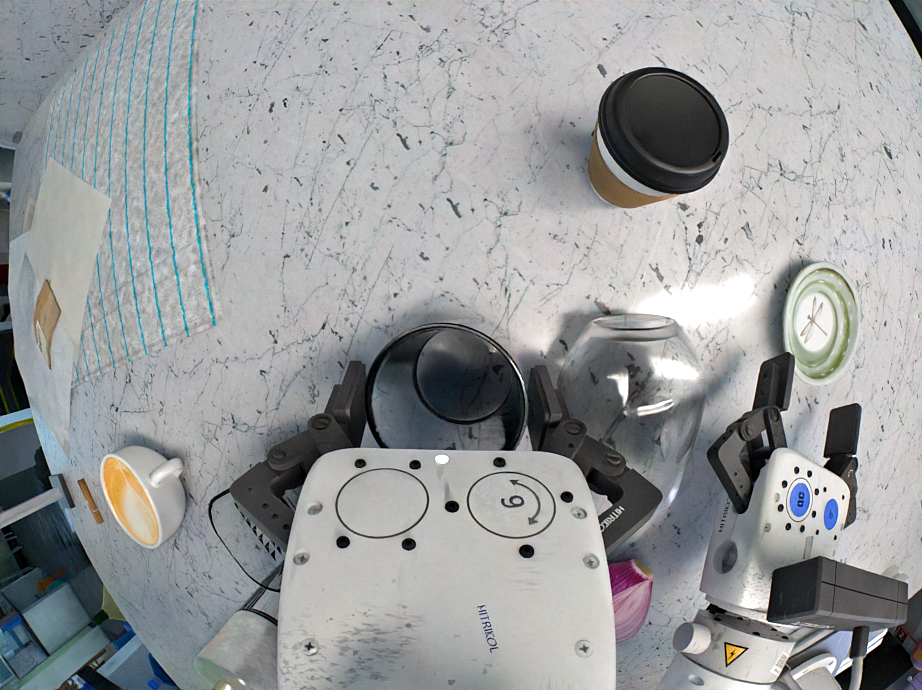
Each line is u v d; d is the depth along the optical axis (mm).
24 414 781
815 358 228
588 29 232
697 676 139
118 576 386
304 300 283
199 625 363
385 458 131
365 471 124
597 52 234
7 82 213
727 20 211
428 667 68
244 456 307
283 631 74
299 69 263
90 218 305
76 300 320
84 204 306
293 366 290
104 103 290
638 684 290
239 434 305
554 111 245
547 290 261
